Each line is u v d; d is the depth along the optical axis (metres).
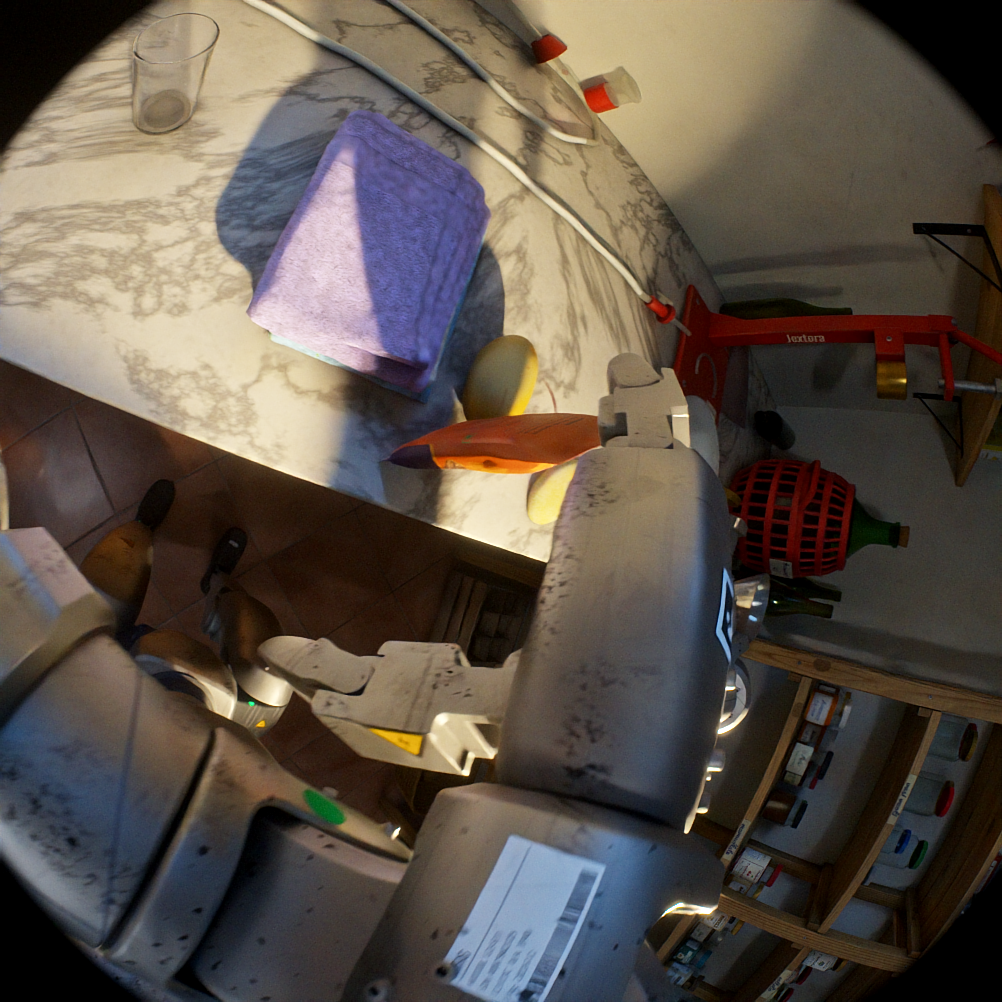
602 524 0.079
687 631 0.061
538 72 0.380
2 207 0.092
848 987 0.300
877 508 0.837
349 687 0.095
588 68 0.382
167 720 0.050
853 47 0.168
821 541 0.686
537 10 0.298
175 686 0.309
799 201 0.466
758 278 0.686
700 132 0.431
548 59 0.353
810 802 0.718
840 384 0.870
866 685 0.537
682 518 0.074
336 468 0.317
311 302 0.243
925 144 0.226
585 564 0.075
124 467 0.777
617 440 0.111
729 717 0.242
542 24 0.321
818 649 0.859
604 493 0.085
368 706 0.090
